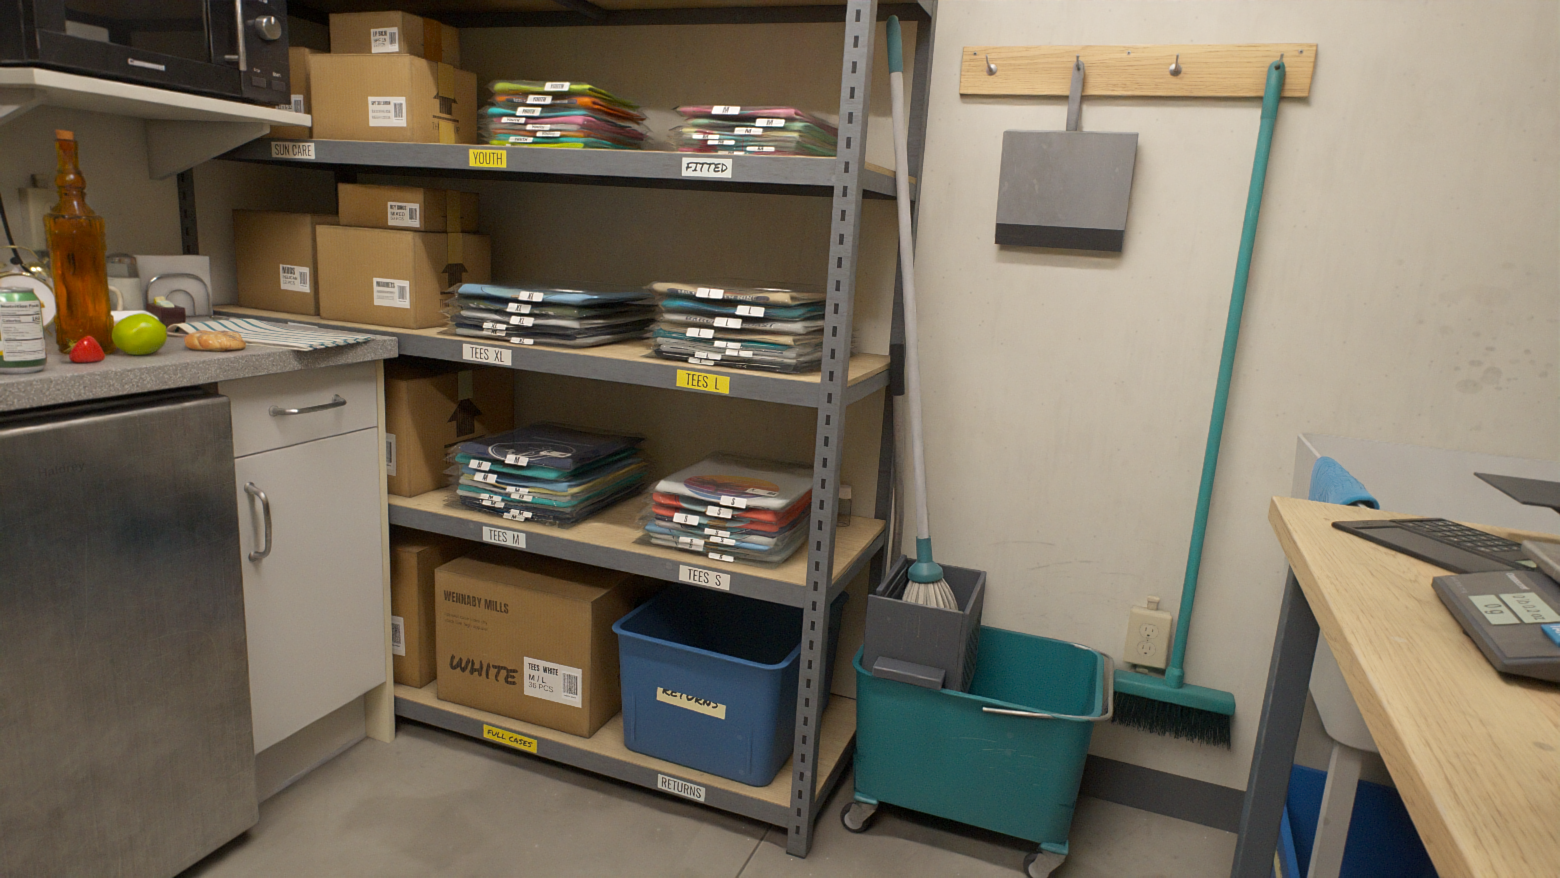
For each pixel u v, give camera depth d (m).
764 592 1.710
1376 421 1.723
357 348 1.792
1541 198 1.578
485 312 1.879
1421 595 0.853
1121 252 1.824
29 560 1.296
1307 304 1.728
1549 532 1.636
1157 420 1.857
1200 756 1.949
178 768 1.555
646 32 2.088
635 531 1.910
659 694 1.863
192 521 1.518
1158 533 1.896
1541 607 0.746
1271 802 1.198
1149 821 1.974
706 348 1.710
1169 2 1.717
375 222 1.970
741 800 1.812
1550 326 1.606
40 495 1.298
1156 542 1.901
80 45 1.477
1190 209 1.767
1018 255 1.893
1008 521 2.001
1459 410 1.675
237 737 1.656
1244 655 1.881
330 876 1.662
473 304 1.860
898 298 1.992
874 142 1.954
